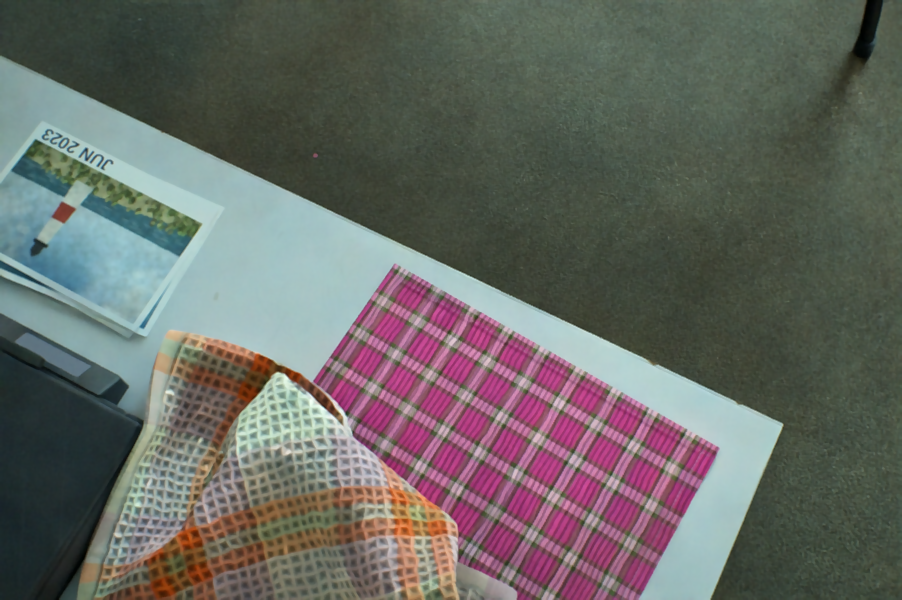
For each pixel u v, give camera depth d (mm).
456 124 1618
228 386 669
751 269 1520
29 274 709
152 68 1666
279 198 730
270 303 701
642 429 662
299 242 717
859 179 1570
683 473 651
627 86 1637
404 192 1577
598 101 1628
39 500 612
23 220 724
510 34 1677
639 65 1651
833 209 1553
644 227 1548
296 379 661
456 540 611
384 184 1582
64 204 728
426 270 708
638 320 1494
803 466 1413
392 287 701
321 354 687
